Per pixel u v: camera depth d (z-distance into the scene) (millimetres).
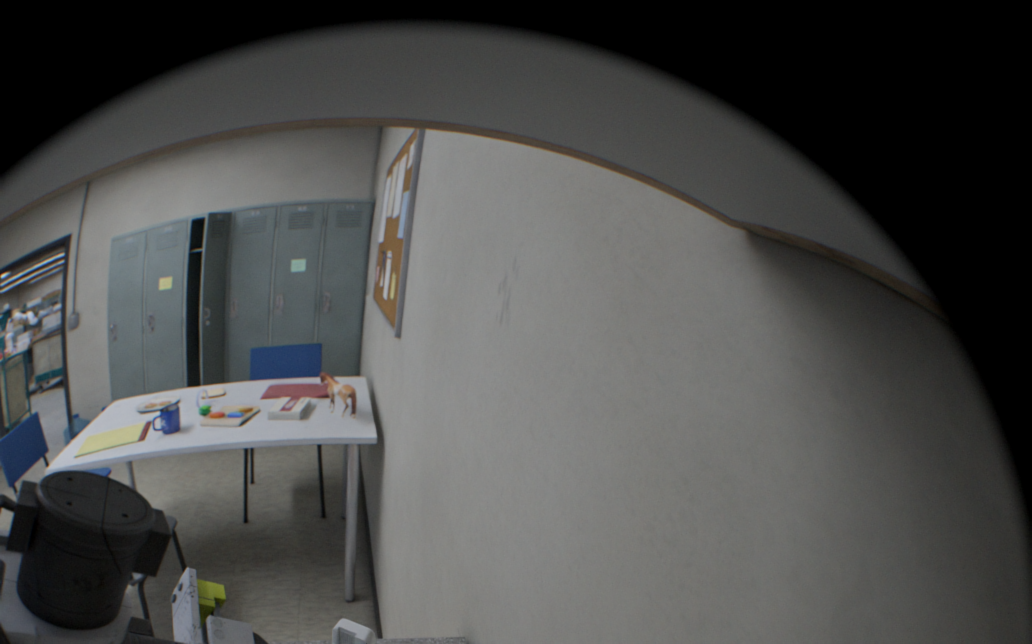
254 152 1986
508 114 76
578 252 299
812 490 152
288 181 2281
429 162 756
